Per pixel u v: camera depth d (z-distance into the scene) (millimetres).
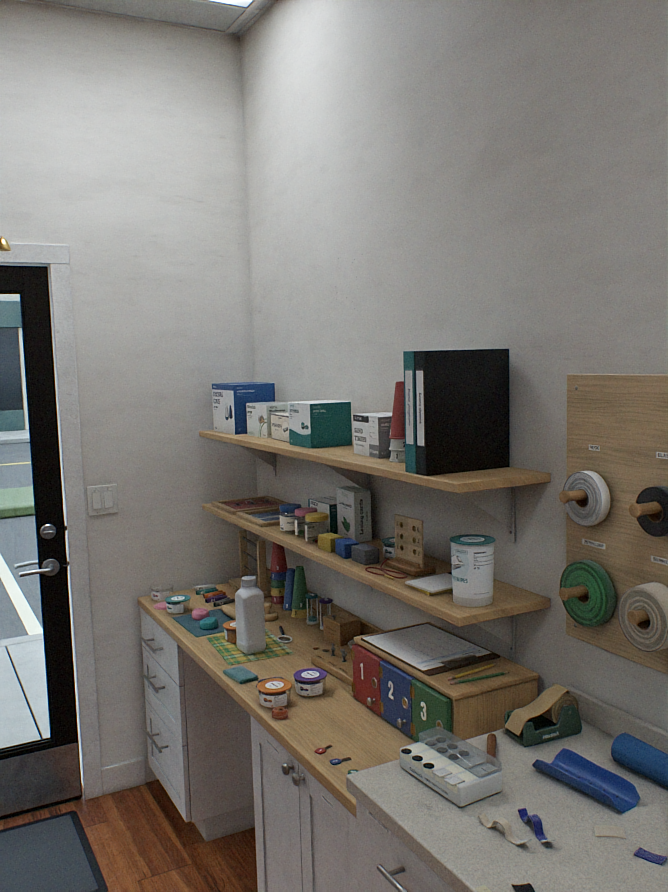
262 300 3355
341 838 1842
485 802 1542
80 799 3317
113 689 3339
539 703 1805
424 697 1949
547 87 1846
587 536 1814
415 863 1482
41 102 3026
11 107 2981
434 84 2217
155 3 3027
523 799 1549
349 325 2731
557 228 1852
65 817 3178
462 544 1894
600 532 1779
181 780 2965
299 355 3087
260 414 2988
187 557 3438
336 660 2494
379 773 1660
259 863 2308
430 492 2383
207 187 3343
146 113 3205
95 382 3202
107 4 3024
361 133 2570
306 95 2877
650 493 1610
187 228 3319
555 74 1821
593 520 1747
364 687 2211
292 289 3097
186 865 2864
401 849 1523
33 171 3033
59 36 3035
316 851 1969
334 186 2749
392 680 2076
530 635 2041
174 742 3010
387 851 1571
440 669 2011
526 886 1293
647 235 1635
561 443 1893
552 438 1918
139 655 3378
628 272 1684
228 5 3038
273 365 3307
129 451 3287
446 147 2191
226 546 3515
